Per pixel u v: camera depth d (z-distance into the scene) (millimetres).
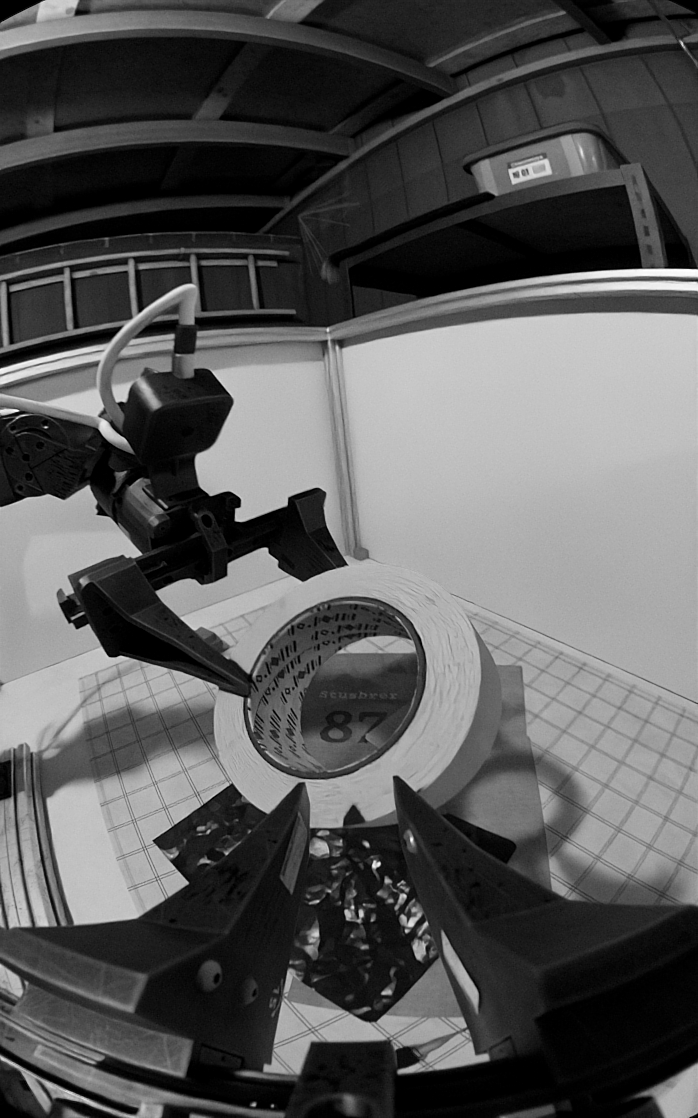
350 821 101
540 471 518
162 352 563
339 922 234
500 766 390
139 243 1077
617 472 423
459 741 104
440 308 490
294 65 355
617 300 316
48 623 594
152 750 441
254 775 128
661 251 315
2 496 185
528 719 454
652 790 307
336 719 491
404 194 929
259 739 140
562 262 715
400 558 871
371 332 659
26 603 557
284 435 779
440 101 542
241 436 724
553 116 389
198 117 542
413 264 899
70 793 355
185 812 354
